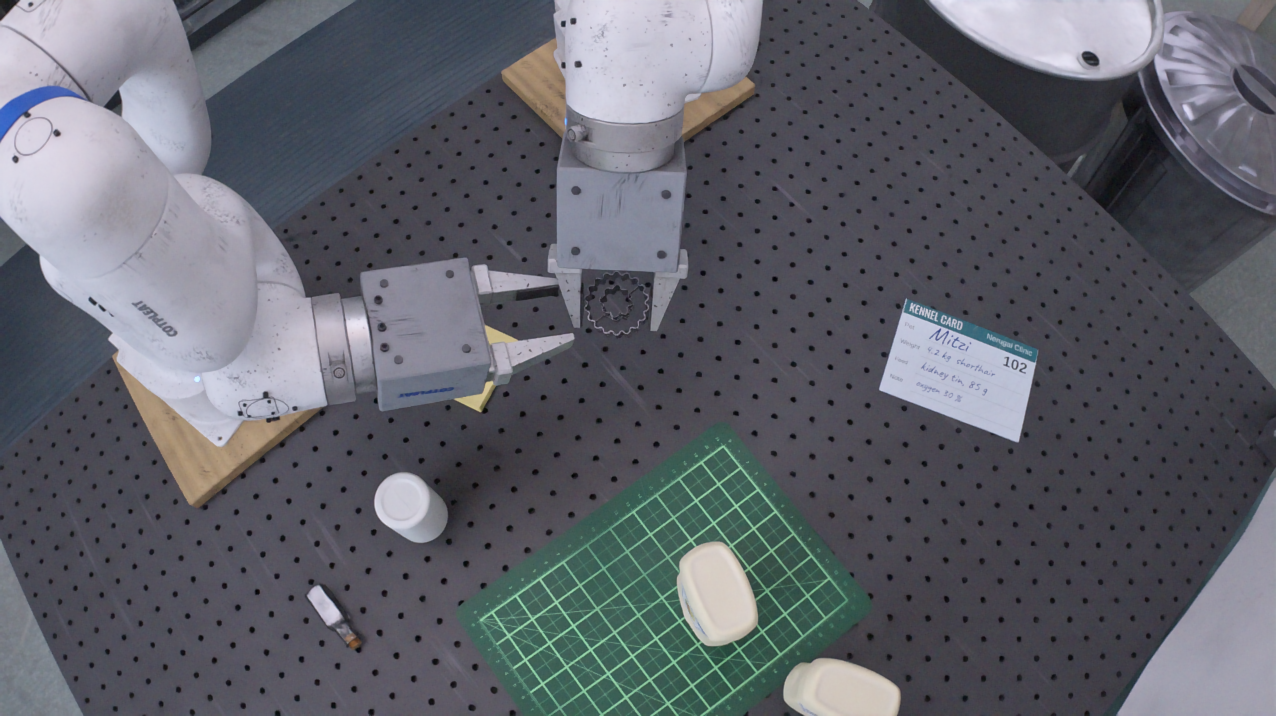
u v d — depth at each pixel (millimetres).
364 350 546
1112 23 1144
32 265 1778
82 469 746
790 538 730
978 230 855
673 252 574
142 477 745
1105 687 675
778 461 760
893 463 759
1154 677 650
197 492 723
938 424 773
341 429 768
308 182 1856
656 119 508
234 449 740
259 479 748
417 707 673
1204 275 1532
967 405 778
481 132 896
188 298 411
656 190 543
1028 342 806
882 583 717
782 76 929
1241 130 1231
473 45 2008
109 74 384
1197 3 2168
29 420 1623
